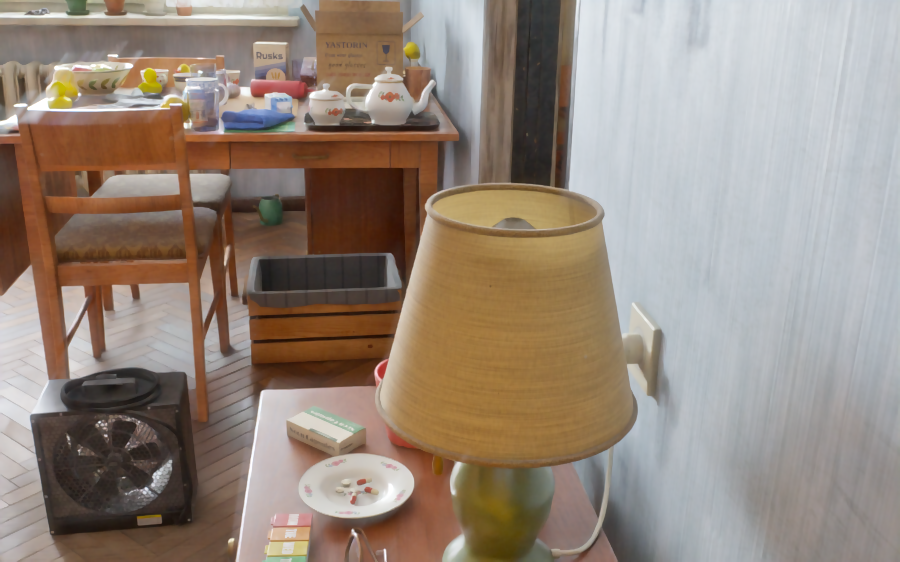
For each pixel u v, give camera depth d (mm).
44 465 1923
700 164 896
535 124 2234
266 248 3852
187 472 1961
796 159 707
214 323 3092
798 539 718
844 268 644
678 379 970
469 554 965
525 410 800
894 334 586
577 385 813
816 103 675
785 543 740
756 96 772
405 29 2834
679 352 965
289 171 4331
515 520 914
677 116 953
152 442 1944
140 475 1995
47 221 2246
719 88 846
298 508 1088
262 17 3986
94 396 1944
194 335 2408
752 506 799
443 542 1034
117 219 2566
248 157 2412
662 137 998
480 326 795
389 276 2983
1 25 3925
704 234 891
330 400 1345
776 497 754
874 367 610
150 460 1957
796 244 711
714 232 867
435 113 2675
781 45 725
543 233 780
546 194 926
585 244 808
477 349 798
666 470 1013
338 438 1195
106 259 2352
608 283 845
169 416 1940
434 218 819
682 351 957
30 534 1977
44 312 2472
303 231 4089
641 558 1105
